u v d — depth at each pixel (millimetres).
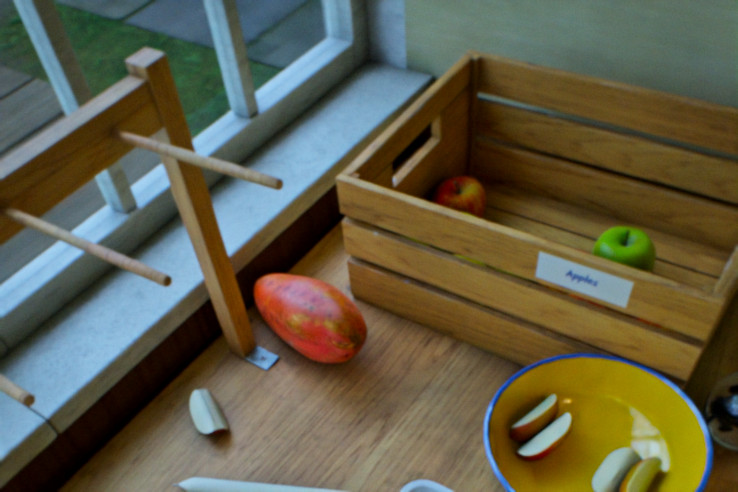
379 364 790
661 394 658
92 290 789
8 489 749
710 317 580
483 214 873
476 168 943
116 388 813
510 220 896
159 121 568
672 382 648
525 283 677
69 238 455
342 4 941
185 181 617
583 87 779
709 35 741
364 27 978
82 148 523
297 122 944
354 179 708
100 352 731
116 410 829
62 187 524
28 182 500
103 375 721
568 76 779
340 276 879
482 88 851
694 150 767
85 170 533
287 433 747
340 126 928
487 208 914
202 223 658
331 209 1005
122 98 531
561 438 657
